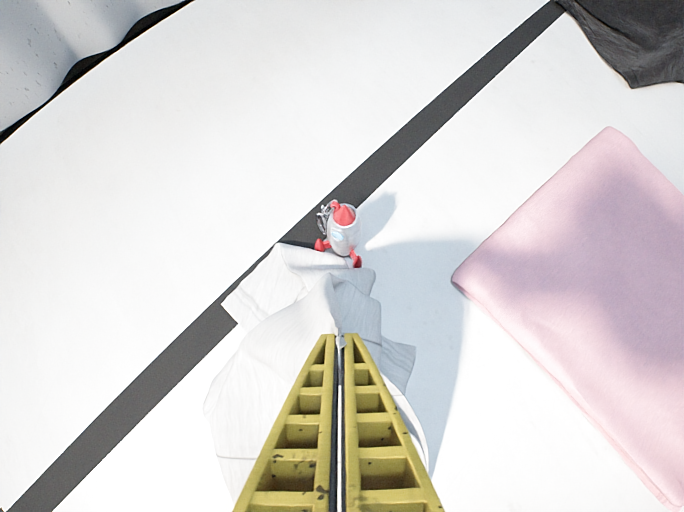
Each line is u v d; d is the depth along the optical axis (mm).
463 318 271
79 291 275
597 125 338
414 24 383
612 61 363
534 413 246
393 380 247
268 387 226
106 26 350
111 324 266
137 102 342
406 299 275
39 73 324
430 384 254
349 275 257
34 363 253
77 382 250
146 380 252
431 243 291
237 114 335
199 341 263
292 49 366
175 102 341
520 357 260
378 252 288
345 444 75
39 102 342
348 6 393
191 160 317
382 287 278
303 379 98
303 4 394
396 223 297
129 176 312
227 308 269
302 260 271
